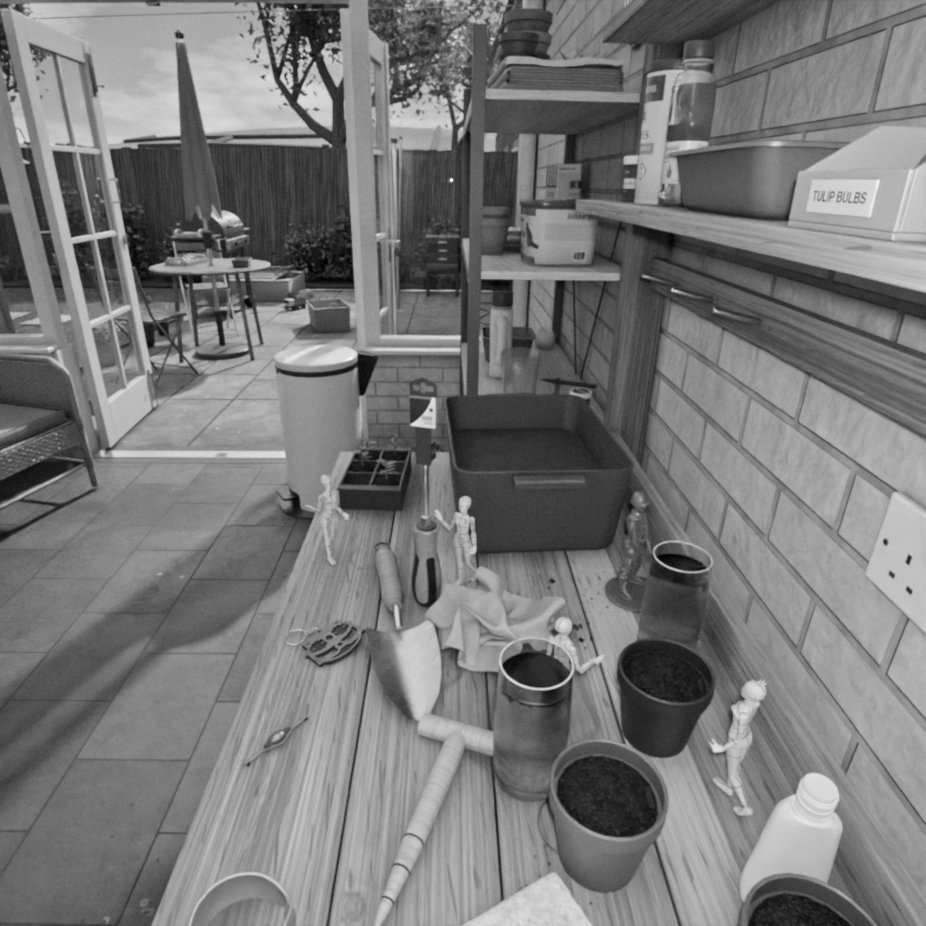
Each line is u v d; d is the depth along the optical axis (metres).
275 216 9.154
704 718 0.637
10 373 2.804
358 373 2.695
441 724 0.601
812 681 0.640
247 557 2.439
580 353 1.795
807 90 0.649
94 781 1.514
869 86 0.551
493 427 1.175
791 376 0.685
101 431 3.330
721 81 0.858
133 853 1.351
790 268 0.686
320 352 2.602
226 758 0.584
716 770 0.579
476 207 1.188
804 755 0.523
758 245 0.414
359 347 3.170
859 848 0.449
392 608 0.776
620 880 0.468
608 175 1.479
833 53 0.603
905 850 0.502
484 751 0.585
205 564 2.390
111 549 2.474
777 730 0.568
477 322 1.281
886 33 0.527
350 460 1.107
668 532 0.859
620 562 0.901
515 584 0.848
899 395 0.472
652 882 0.484
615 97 1.117
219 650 1.953
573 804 0.470
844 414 0.591
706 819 0.533
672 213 0.575
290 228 9.229
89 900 1.257
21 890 1.270
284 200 9.069
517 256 1.500
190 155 4.589
